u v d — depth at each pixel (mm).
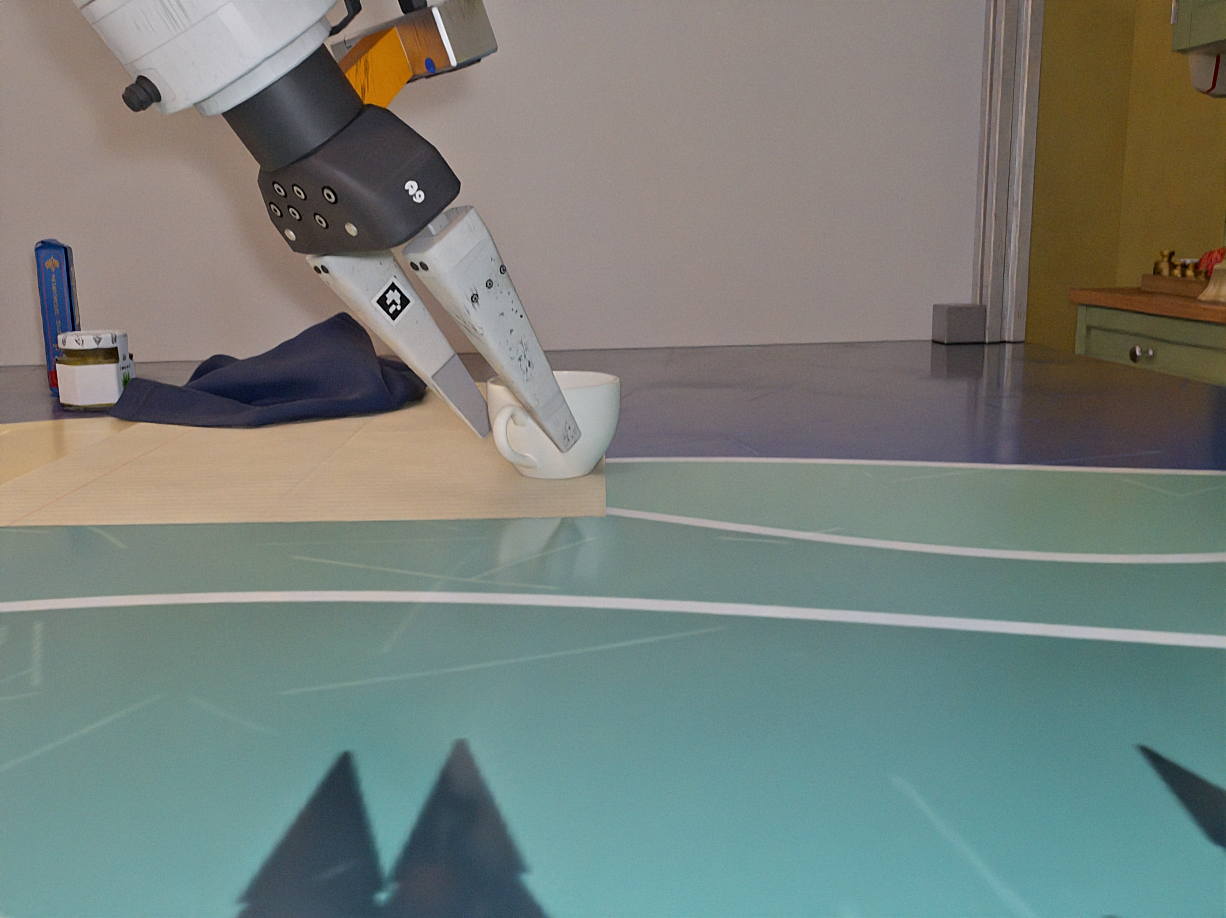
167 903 219
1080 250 2796
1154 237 2650
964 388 839
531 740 284
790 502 515
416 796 258
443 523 489
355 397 754
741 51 1079
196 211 1052
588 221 1094
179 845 239
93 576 423
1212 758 270
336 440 676
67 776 270
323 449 650
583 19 1057
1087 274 2810
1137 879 222
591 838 239
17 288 1048
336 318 834
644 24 1064
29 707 309
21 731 294
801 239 1121
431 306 1094
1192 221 2506
